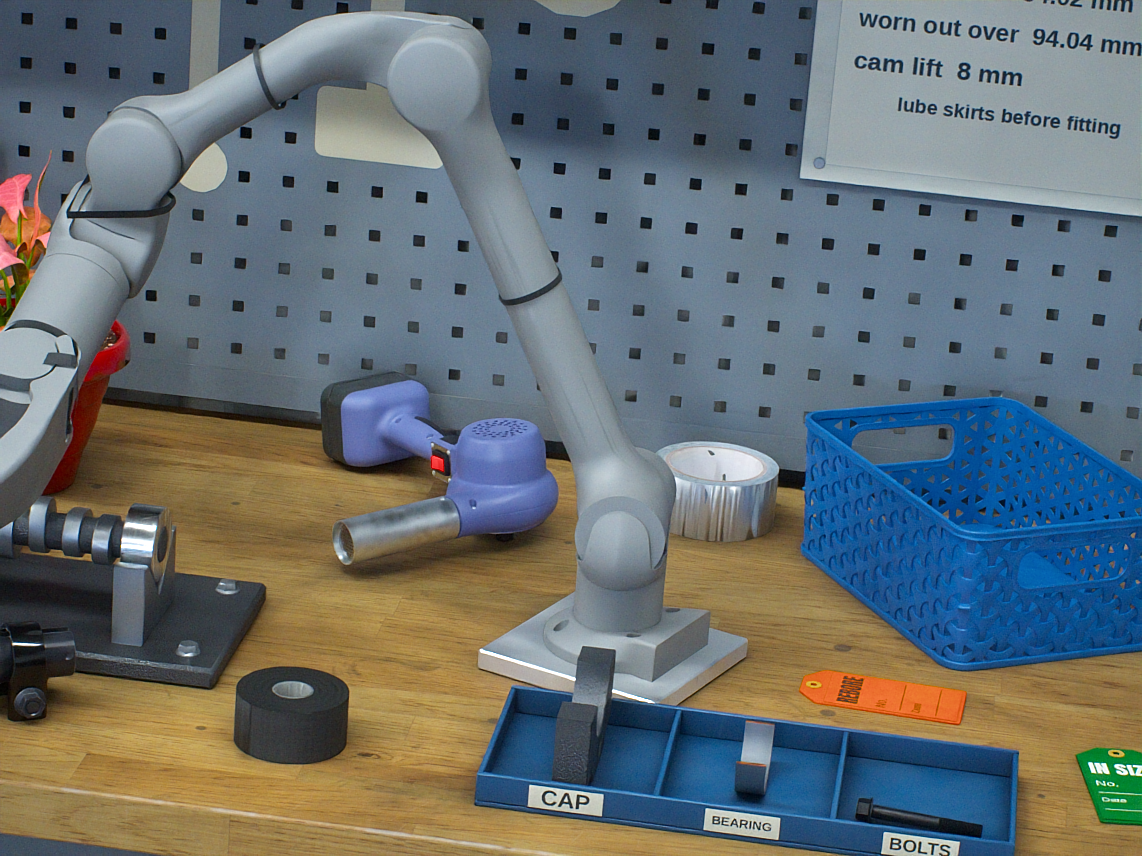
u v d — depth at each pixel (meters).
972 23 2.730
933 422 2.789
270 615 2.556
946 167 2.772
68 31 2.843
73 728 2.346
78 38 2.844
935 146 2.767
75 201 2.423
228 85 2.389
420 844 2.235
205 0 2.818
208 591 2.549
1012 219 2.837
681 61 2.779
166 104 2.405
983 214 2.785
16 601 2.503
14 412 2.331
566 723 2.267
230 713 2.388
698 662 2.496
